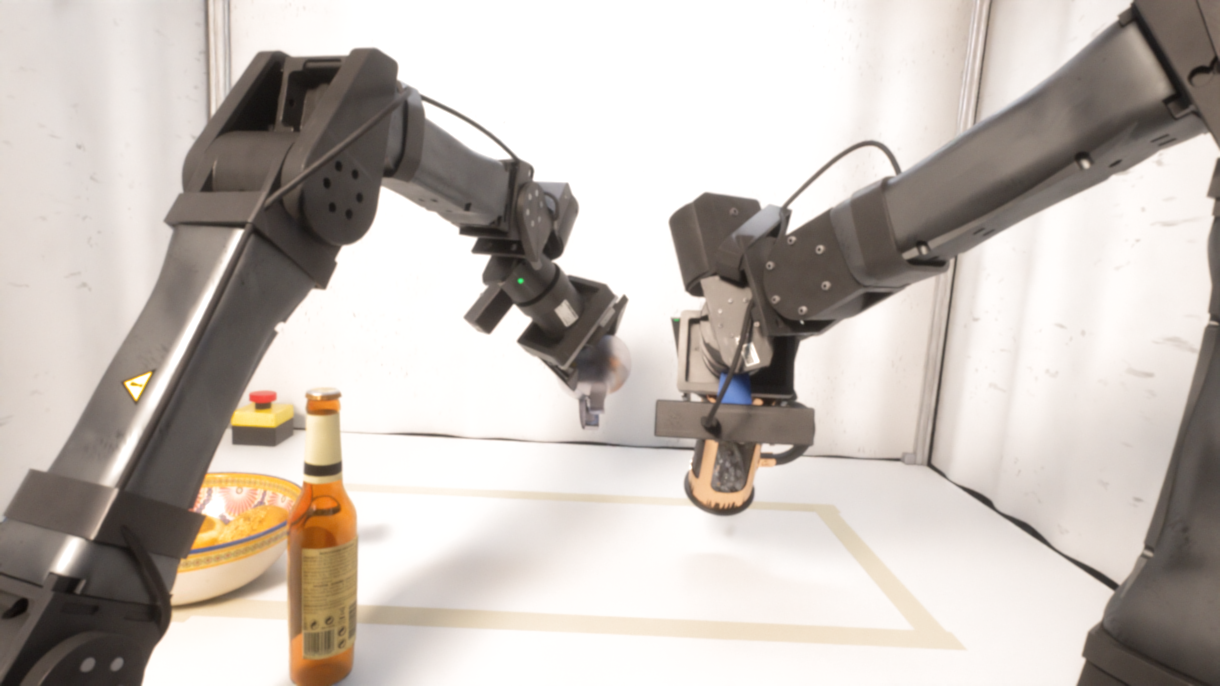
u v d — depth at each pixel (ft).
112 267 3.032
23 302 2.549
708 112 3.790
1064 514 2.903
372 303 3.844
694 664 1.941
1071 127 1.061
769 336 1.619
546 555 2.555
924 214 1.250
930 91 3.816
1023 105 1.116
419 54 3.695
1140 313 2.602
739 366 1.615
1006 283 3.474
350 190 1.295
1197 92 0.901
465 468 3.454
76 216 2.756
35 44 2.509
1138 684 1.006
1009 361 3.423
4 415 2.512
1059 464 2.975
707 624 2.154
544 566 2.467
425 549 2.537
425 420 4.014
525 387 3.974
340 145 1.187
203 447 1.119
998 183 1.150
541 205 2.096
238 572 2.027
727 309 1.646
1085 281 2.887
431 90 3.732
